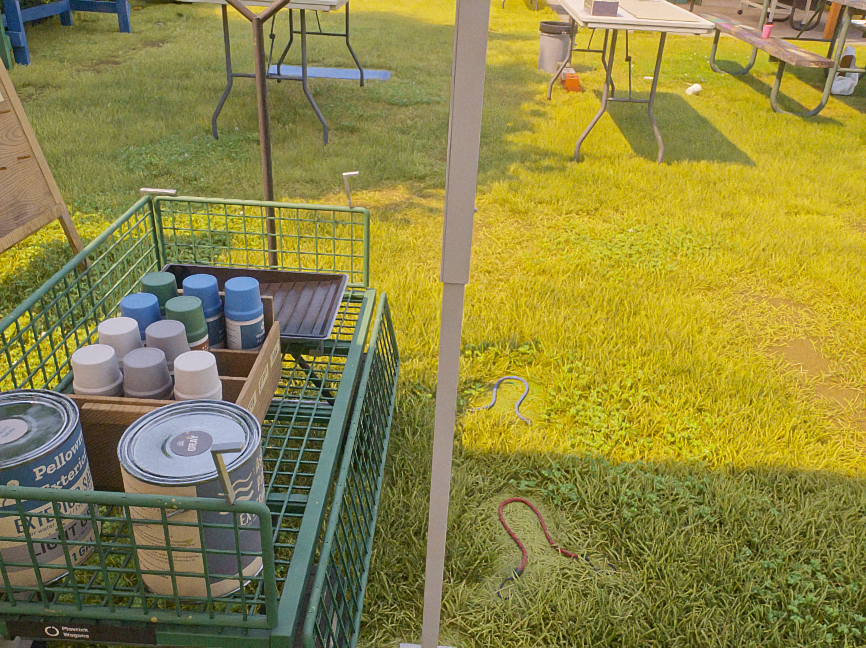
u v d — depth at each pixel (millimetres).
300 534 1069
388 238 2921
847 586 1460
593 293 2572
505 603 1419
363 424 1620
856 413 2060
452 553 1498
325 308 1555
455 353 891
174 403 997
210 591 900
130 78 5068
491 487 1717
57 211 2326
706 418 1933
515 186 3535
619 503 1655
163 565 928
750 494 1679
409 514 1567
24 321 2174
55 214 2315
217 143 3828
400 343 2163
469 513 1587
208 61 5764
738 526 1618
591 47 7245
